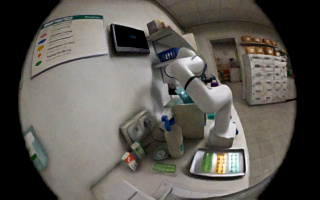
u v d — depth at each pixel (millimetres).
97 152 296
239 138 288
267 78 909
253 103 1438
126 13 427
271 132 492
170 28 487
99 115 337
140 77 568
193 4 903
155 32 538
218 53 4340
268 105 1035
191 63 337
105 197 66
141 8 564
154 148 426
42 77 100
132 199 72
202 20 1575
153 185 237
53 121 151
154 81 694
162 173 289
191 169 265
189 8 1072
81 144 242
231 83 3986
